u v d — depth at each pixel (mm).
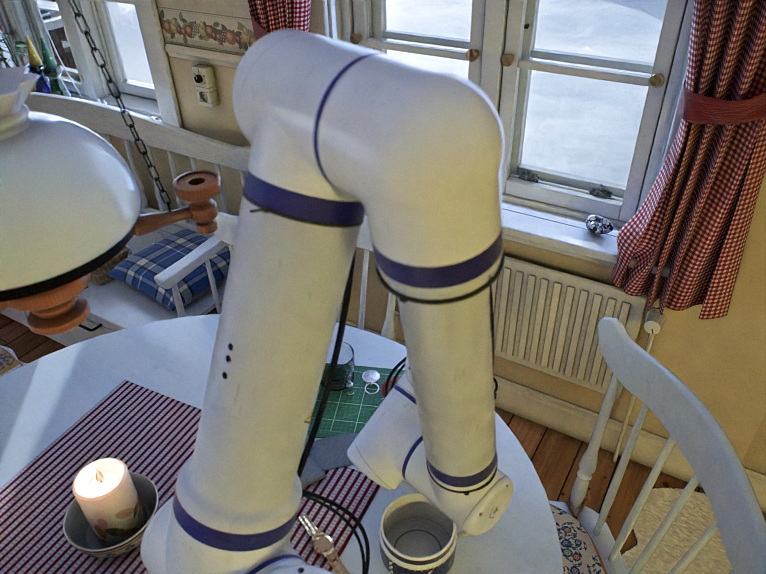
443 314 622
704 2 1256
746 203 1440
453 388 701
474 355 675
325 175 580
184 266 1907
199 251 1968
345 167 540
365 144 511
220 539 731
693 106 1353
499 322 2061
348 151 528
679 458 2027
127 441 1289
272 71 595
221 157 2226
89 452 1268
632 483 2062
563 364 2021
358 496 1168
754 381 1771
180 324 1598
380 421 988
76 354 1514
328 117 540
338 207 620
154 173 2492
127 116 2383
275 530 756
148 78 2701
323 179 593
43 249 677
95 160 737
